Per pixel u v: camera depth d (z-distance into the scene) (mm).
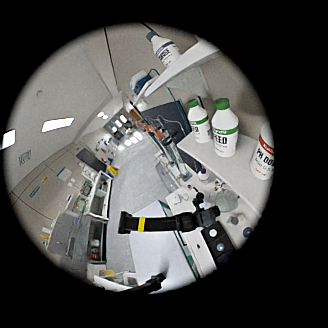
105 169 4626
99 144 5834
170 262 212
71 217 1494
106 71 1020
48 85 446
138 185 2197
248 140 111
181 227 183
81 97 1465
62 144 2496
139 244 406
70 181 2259
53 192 1489
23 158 678
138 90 404
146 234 445
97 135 6699
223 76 78
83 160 3506
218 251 122
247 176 88
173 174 1074
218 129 130
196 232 287
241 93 66
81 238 996
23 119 377
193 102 177
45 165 1646
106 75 1153
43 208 971
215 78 104
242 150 122
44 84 373
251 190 66
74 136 3238
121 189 2615
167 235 362
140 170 2613
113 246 1198
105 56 614
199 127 215
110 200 2599
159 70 252
